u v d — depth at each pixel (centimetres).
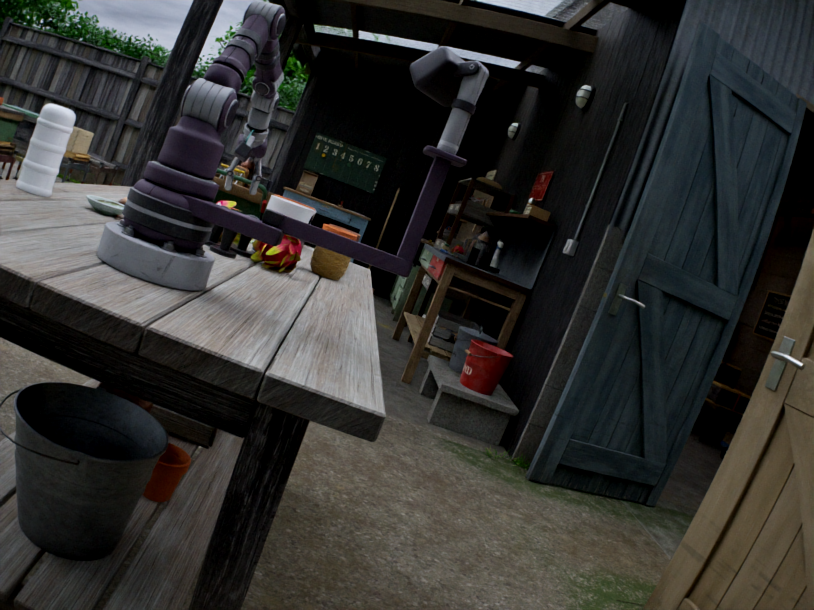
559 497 312.6
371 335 110.1
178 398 81.3
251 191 127.4
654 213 307.5
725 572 161.4
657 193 305.7
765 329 679.8
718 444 662.6
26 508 95.6
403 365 481.4
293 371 72.1
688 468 485.6
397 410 361.6
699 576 169.2
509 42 581.0
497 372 364.1
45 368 227.1
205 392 81.4
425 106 790.7
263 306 99.8
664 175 304.8
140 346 67.2
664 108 325.7
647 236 309.0
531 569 221.6
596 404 323.7
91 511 95.8
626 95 372.4
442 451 320.2
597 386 321.5
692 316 328.4
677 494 394.5
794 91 327.4
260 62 105.0
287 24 534.7
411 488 259.3
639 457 336.7
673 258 317.9
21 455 93.8
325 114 785.4
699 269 323.6
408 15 551.7
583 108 447.2
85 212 119.6
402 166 799.2
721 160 312.1
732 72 303.9
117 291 74.9
